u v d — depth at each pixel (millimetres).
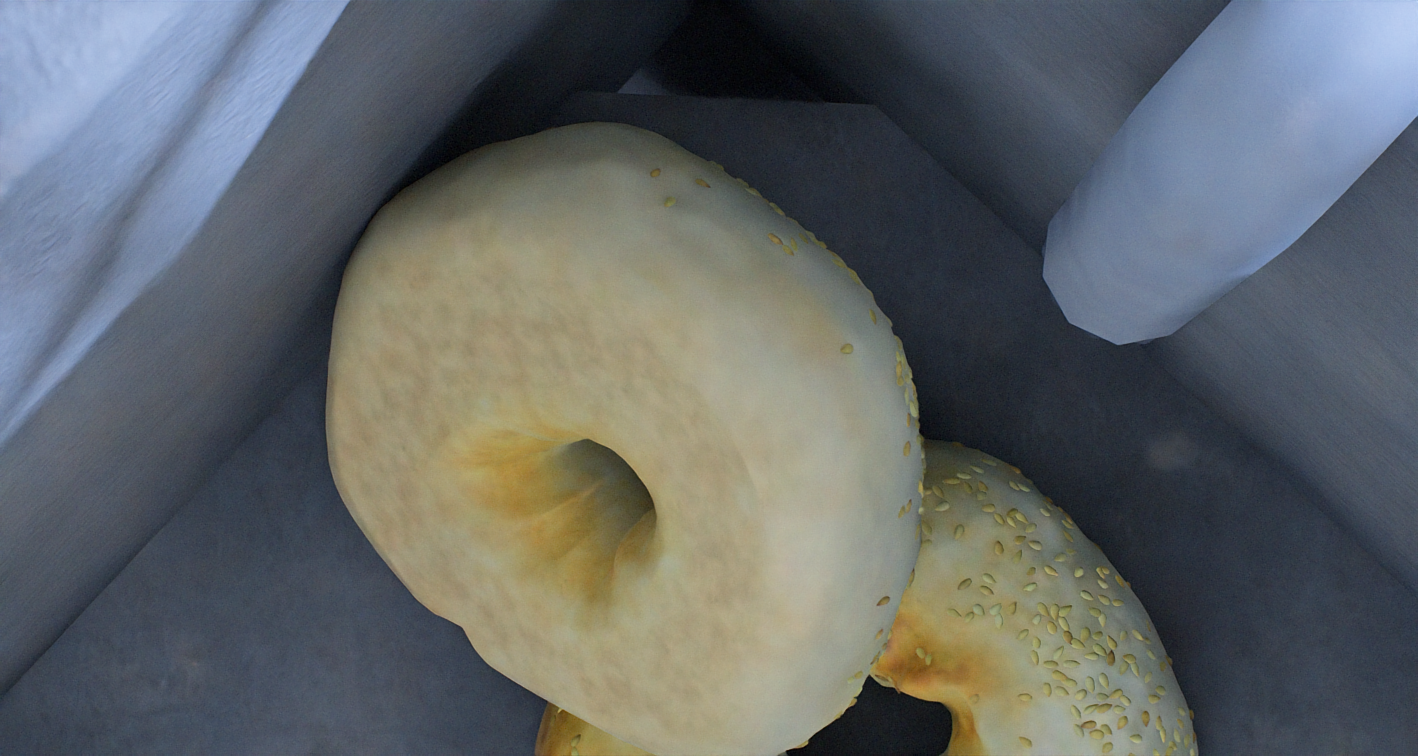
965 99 592
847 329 556
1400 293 459
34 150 393
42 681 671
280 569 672
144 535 661
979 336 674
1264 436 648
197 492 673
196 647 671
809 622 563
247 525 673
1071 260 454
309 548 672
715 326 548
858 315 559
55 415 507
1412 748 669
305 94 480
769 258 556
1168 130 376
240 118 459
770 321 550
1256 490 672
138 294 490
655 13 686
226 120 453
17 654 646
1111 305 452
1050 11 481
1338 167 372
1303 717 669
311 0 440
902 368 564
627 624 585
